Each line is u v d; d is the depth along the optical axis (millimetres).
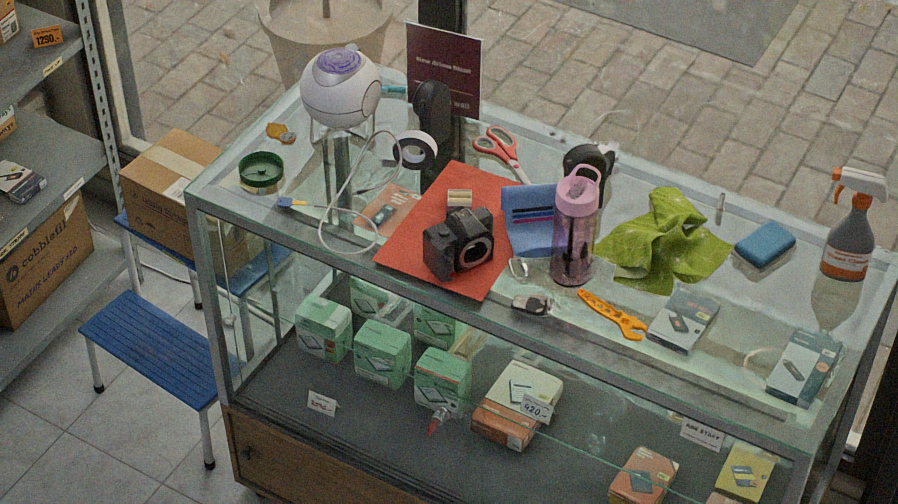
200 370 3186
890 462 2849
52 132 3413
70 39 3099
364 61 2544
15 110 3476
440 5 2857
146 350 3227
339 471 2910
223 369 2884
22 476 3249
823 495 2798
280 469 3039
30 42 3093
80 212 3501
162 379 3167
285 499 3113
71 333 3572
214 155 3103
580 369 2281
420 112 2551
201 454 3301
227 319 2721
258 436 2996
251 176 2565
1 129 3371
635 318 2309
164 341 3249
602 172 2443
